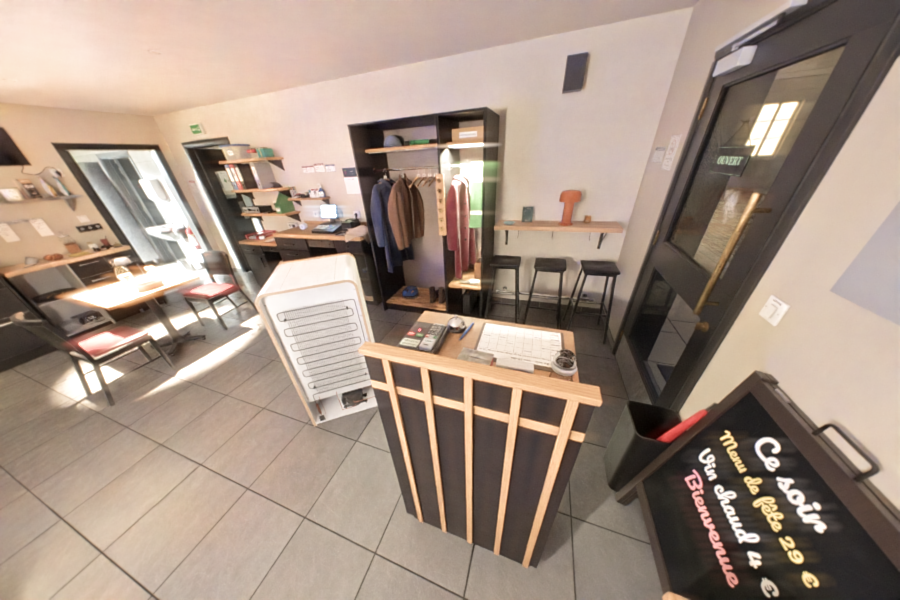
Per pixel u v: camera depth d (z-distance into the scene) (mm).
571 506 1403
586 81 2121
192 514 1474
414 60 2390
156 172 4442
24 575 1285
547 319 2981
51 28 1532
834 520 607
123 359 2785
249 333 3088
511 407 681
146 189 4557
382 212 2729
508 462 806
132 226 5307
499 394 689
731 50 1222
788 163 909
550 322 2925
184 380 2446
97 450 1860
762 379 850
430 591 1157
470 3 1560
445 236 2607
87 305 3501
